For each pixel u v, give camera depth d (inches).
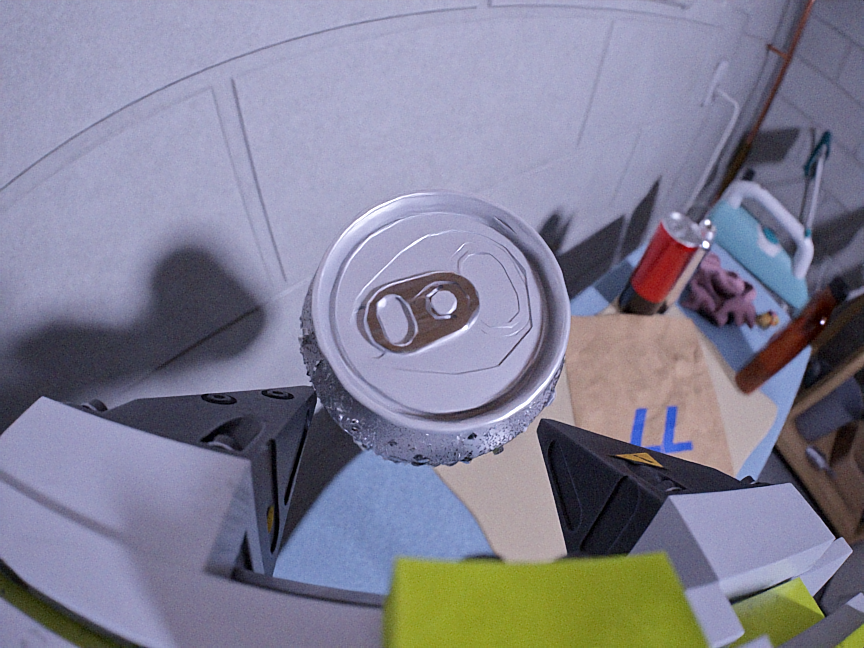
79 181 6.62
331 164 11.64
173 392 13.59
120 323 10.04
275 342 15.85
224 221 10.52
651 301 18.91
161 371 12.50
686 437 17.20
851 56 25.13
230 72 7.61
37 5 3.22
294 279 14.29
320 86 9.41
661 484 2.74
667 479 2.94
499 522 15.18
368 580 13.71
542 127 16.78
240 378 15.86
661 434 17.30
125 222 8.27
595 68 15.67
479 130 14.56
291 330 16.01
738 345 20.39
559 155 19.57
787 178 46.21
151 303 10.48
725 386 18.83
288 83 8.76
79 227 7.32
